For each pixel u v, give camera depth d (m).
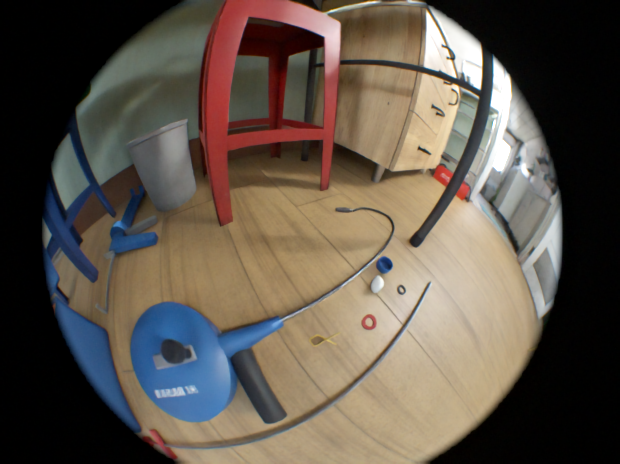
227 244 0.244
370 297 0.205
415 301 0.199
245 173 0.428
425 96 0.212
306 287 0.209
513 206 0.614
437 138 0.455
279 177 0.424
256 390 0.088
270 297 0.193
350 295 0.206
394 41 0.117
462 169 0.140
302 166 0.499
